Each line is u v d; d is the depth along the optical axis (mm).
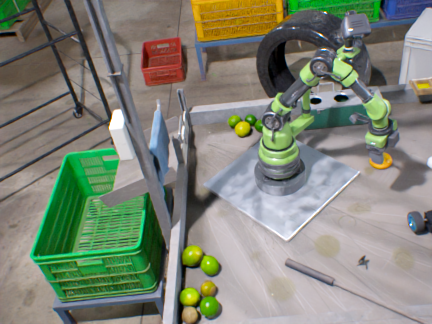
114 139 1209
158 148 1441
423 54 2921
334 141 1827
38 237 1891
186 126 1915
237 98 3338
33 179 2923
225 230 1559
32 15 4485
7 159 3091
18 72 3908
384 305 1292
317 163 1723
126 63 3850
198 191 1703
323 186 1636
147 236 1952
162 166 1482
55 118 3378
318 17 2665
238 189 1667
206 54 3831
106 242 2216
